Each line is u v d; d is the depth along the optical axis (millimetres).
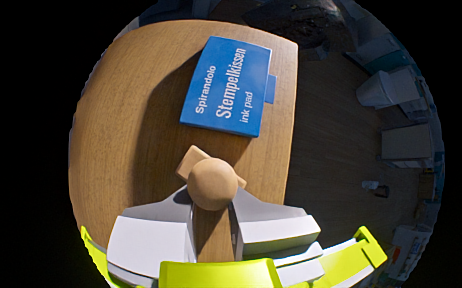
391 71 1195
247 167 164
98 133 111
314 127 1258
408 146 1076
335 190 1322
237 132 146
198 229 148
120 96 120
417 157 940
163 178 139
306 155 1228
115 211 119
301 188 1212
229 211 104
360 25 953
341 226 1356
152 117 135
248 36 166
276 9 647
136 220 54
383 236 1693
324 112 1298
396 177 1769
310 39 796
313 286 51
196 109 134
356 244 73
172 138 142
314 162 1251
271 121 172
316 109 1271
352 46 653
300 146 1213
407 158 1081
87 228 93
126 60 116
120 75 116
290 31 728
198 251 147
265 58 155
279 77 176
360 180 1439
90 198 104
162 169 139
